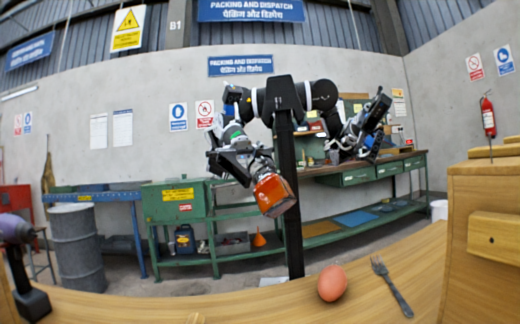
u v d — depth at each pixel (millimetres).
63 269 982
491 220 122
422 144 2998
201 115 2387
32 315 152
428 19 2870
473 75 1918
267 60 2629
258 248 1905
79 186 1579
